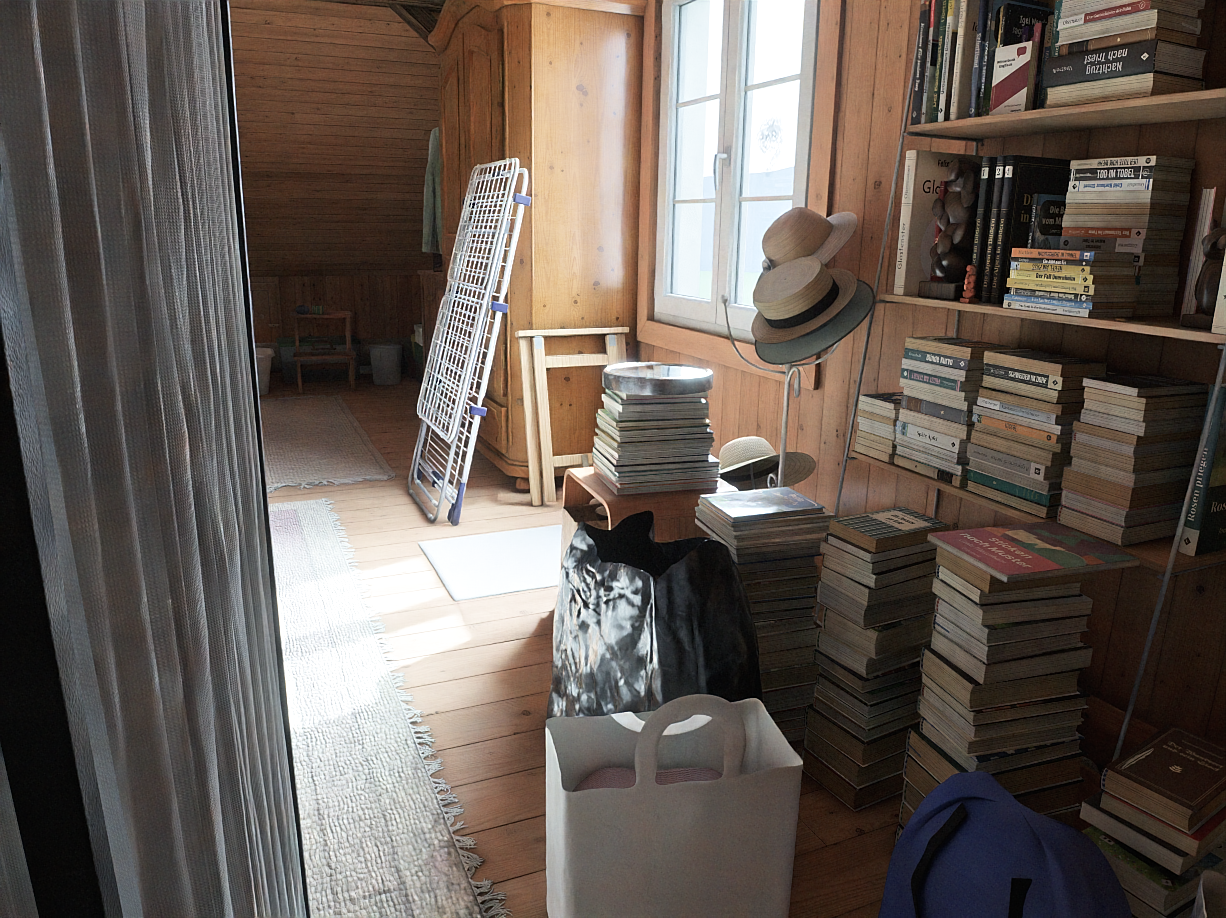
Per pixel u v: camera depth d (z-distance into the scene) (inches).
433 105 202.08
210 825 11.72
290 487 145.33
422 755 71.90
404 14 166.97
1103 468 56.84
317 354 226.45
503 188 134.61
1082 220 63.19
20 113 6.80
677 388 81.30
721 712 45.74
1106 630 69.73
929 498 87.04
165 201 12.36
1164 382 56.58
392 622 96.63
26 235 7.00
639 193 138.87
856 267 93.91
